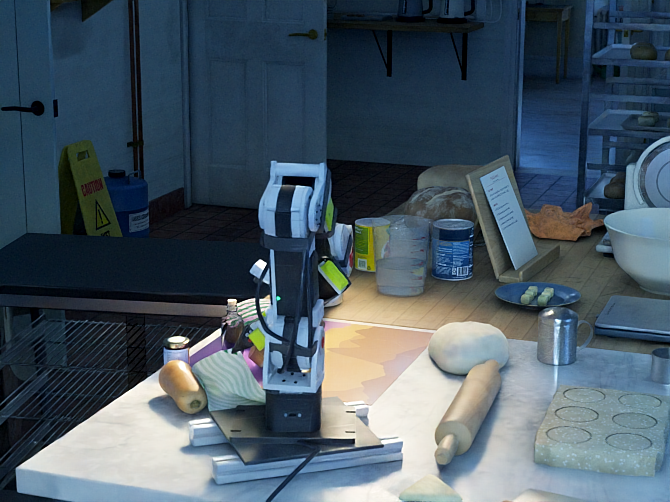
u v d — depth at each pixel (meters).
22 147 4.892
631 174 3.331
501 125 8.562
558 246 3.133
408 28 8.224
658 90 5.902
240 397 2.278
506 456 2.049
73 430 2.142
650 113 4.874
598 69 12.827
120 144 6.920
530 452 2.064
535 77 12.890
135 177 6.581
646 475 1.983
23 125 4.865
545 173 8.592
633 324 2.567
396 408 2.236
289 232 1.923
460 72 8.592
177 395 2.201
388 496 1.914
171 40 7.337
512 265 3.025
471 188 2.933
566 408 2.147
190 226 7.237
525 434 2.131
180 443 2.093
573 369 2.418
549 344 2.430
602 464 1.989
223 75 7.484
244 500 1.900
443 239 2.943
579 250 3.205
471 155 8.693
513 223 3.049
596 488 1.941
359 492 1.926
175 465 2.014
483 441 2.104
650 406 2.157
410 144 8.814
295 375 2.055
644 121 4.780
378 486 1.946
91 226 6.104
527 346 2.538
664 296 2.849
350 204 7.745
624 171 4.699
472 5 8.318
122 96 6.895
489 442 2.100
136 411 2.220
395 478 1.972
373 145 8.900
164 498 1.928
